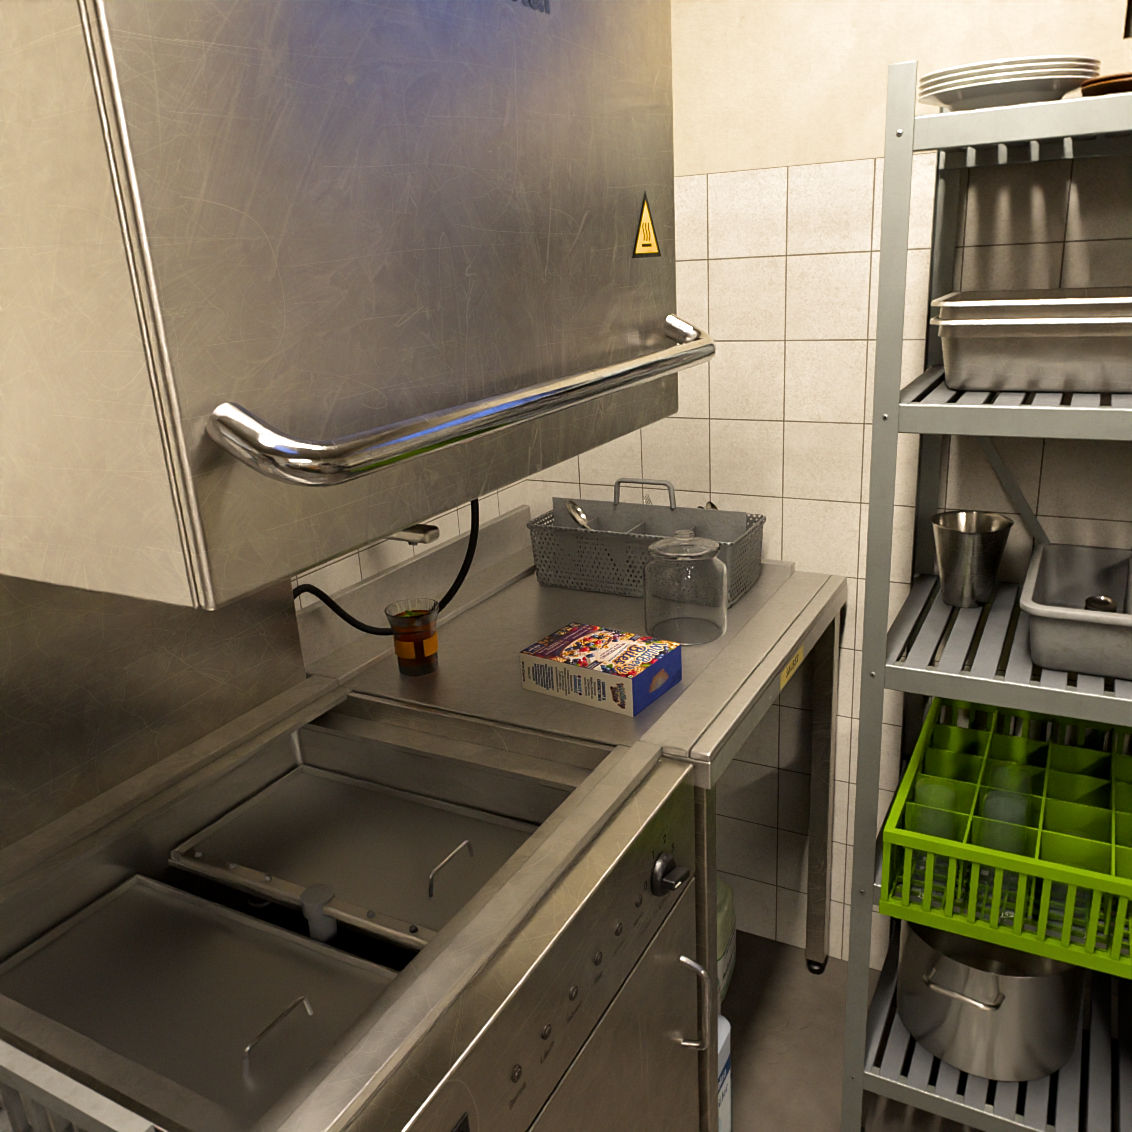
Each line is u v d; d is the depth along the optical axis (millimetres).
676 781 1174
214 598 519
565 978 940
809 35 1594
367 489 620
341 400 590
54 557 572
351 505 608
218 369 505
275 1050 957
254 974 1062
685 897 1237
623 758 1206
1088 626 1289
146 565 533
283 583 1431
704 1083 1391
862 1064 1622
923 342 1655
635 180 917
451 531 1896
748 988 2054
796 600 1708
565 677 1389
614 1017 1064
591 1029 1010
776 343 1776
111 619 1180
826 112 1618
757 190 1709
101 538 545
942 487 1714
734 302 1789
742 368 1820
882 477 1308
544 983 900
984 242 1565
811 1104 1769
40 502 562
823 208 1666
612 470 2020
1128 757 1578
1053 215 1509
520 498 2116
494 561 2009
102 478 528
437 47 636
